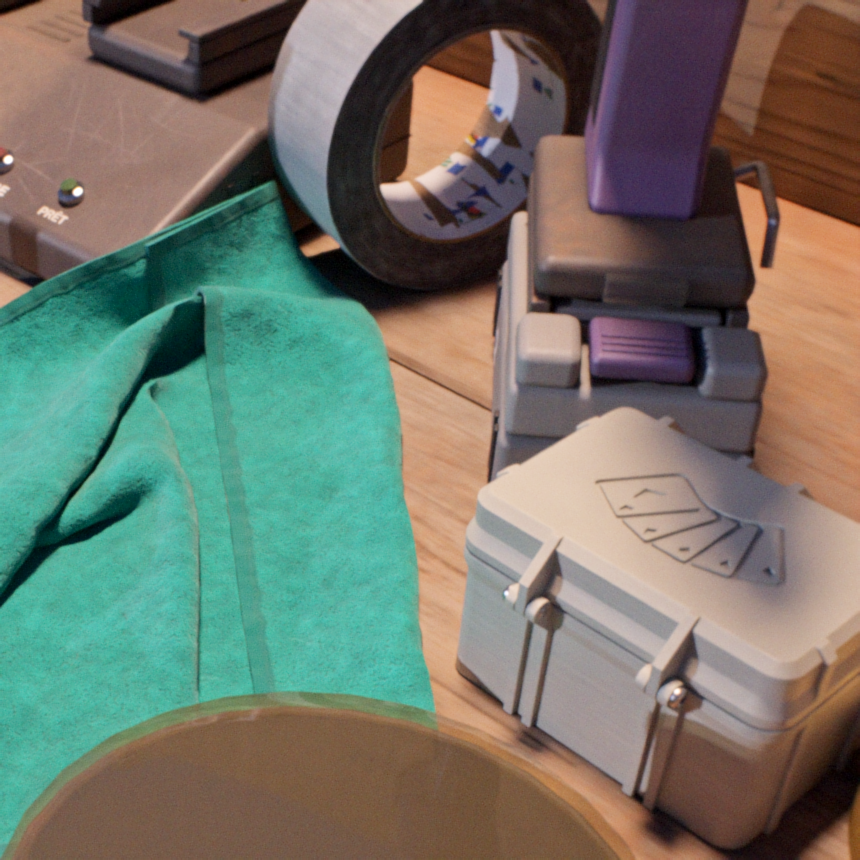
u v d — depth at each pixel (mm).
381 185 624
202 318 559
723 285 464
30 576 475
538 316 472
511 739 427
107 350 527
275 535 488
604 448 420
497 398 509
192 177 581
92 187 593
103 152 602
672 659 371
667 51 450
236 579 475
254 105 600
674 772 396
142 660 436
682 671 376
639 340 460
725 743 378
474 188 612
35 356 563
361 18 538
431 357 571
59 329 566
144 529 483
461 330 584
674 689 373
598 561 386
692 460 415
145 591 460
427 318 591
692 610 371
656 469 412
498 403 500
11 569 464
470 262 604
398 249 586
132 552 477
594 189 486
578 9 552
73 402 514
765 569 382
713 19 440
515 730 430
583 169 511
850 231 639
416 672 435
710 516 397
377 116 546
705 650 369
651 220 485
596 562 386
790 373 561
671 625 374
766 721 364
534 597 398
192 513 481
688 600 373
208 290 551
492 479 492
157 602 454
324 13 552
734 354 455
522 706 431
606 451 419
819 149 637
